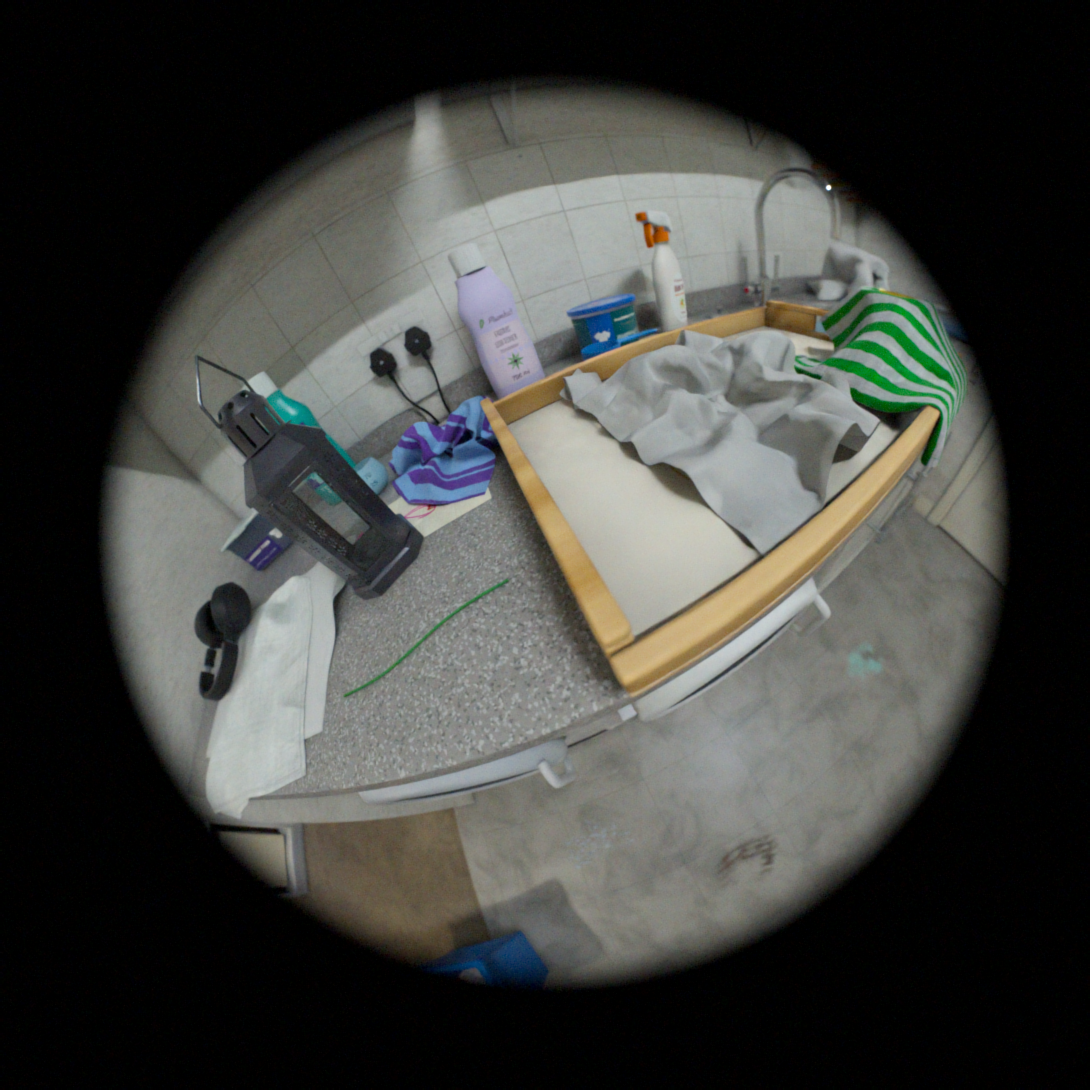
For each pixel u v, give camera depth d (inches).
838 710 21.56
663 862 18.63
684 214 15.23
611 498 7.17
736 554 4.97
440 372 19.52
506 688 5.91
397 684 6.78
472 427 13.06
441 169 9.51
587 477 8.06
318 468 6.68
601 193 13.24
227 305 9.01
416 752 5.32
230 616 10.71
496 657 6.52
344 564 8.23
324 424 18.10
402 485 13.65
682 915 13.36
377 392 18.51
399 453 13.47
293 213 7.68
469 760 4.98
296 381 15.08
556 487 8.23
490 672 6.29
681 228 16.17
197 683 9.44
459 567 9.07
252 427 5.26
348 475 7.81
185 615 10.54
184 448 12.42
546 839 23.89
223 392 12.35
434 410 21.55
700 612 3.41
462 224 12.77
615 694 5.11
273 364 13.44
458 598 8.19
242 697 7.85
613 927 14.26
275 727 6.64
